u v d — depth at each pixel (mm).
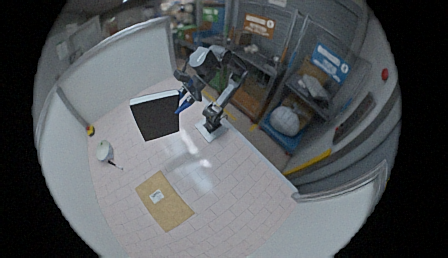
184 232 332
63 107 278
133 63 701
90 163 429
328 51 536
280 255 130
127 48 590
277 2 1088
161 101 342
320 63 653
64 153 187
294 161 1242
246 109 1797
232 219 397
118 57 577
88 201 196
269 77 1606
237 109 2042
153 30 642
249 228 358
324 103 969
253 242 295
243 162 597
